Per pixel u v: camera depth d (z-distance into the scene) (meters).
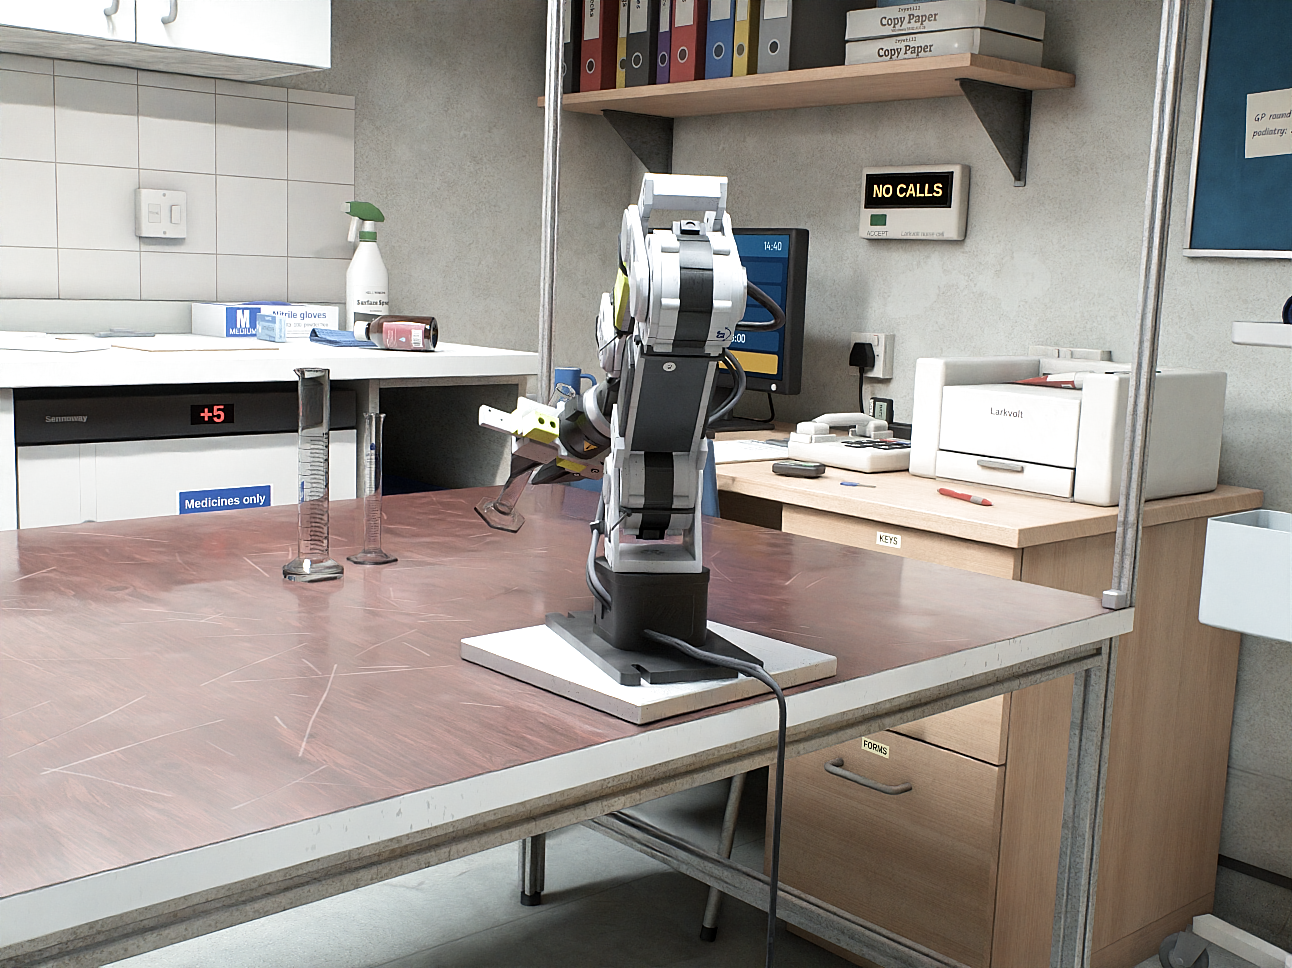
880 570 1.735
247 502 2.265
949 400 2.257
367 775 0.982
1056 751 2.027
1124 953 2.242
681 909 2.410
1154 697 2.193
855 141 2.925
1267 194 2.292
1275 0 2.261
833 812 2.165
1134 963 2.268
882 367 2.872
